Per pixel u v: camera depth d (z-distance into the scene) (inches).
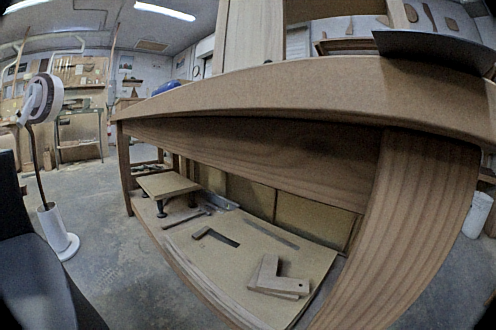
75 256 20.22
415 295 2.52
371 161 5.06
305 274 18.47
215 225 29.46
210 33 133.07
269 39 15.10
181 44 152.73
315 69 3.11
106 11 62.91
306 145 6.71
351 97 2.75
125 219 39.14
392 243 3.45
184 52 167.83
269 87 3.93
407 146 3.14
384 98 2.33
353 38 52.76
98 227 32.35
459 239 20.78
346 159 5.69
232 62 19.23
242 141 9.01
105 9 60.75
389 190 3.57
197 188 38.43
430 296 11.72
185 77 167.93
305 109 3.48
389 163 3.53
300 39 82.36
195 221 33.77
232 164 9.74
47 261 5.26
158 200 31.93
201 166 55.78
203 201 43.15
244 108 4.60
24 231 5.45
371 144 5.00
